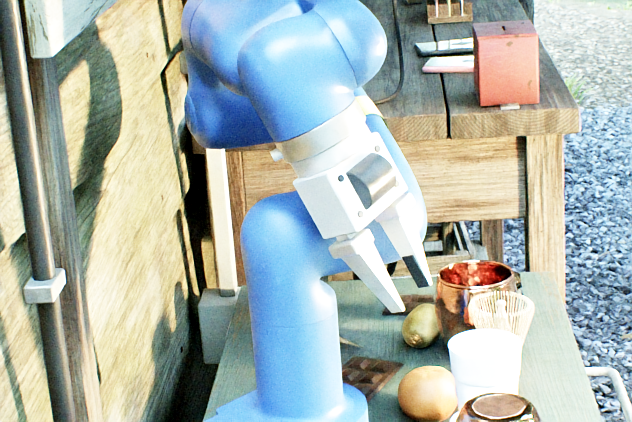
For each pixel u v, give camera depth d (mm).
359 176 1098
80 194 1285
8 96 960
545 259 1846
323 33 1081
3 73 959
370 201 1103
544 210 1824
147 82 1591
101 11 1177
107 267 1352
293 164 1117
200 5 1265
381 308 1676
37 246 993
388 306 1150
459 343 1319
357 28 1084
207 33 1212
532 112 1762
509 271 1512
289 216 1172
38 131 1058
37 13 998
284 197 1188
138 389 1482
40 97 1049
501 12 2457
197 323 1875
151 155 1629
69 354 1118
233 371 1530
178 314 1749
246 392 1475
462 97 1854
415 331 1531
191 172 1881
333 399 1228
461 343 1320
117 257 1399
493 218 1842
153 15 1675
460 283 1551
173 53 1781
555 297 1668
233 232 1862
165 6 1762
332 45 1080
